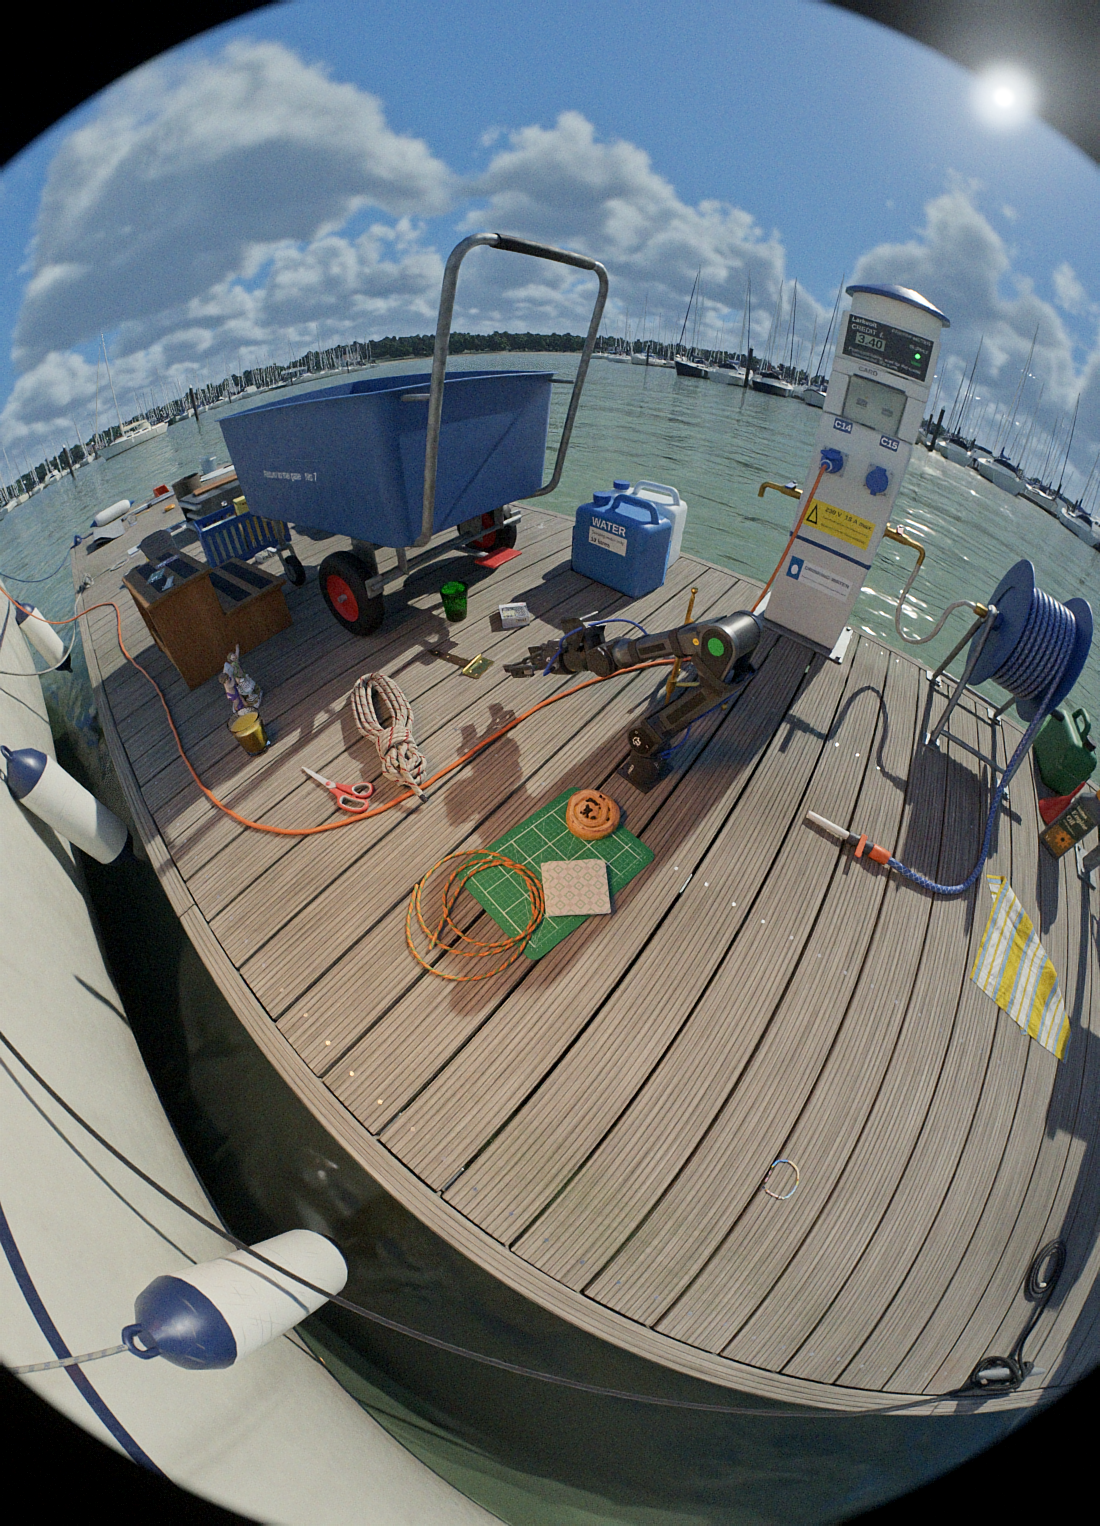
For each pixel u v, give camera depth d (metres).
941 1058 0.542
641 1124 0.536
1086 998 0.531
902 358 0.631
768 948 0.713
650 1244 0.412
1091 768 0.807
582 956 0.709
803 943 0.715
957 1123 0.455
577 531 1.414
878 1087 0.532
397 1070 0.576
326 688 1.121
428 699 1.095
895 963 0.674
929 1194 0.383
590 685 1.140
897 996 0.632
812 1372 0.204
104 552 2.222
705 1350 0.283
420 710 1.070
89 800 0.871
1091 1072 0.414
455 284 0.491
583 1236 0.424
